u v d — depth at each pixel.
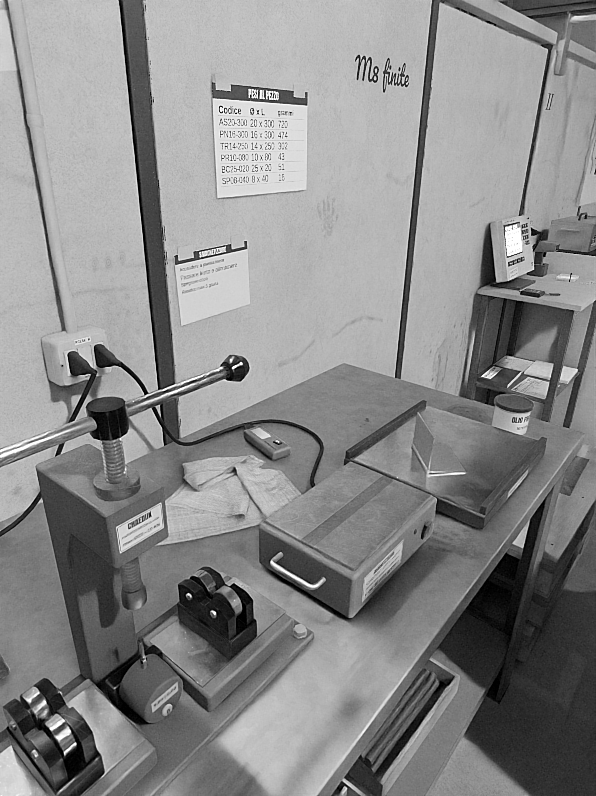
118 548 0.499
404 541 0.843
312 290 1.491
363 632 0.760
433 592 0.830
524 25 2.026
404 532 0.833
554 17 5.792
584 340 2.618
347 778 1.233
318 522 0.834
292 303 1.440
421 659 0.735
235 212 1.198
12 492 0.976
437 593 0.829
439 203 1.916
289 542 0.802
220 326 1.260
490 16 1.840
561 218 2.798
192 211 1.108
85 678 0.674
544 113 2.379
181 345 1.185
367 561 0.766
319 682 0.688
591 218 2.806
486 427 1.241
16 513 0.994
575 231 2.645
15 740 0.543
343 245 1.544
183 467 1.124
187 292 1.151
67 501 0.525
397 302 1.882
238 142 1.143
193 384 0.547
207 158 1.100
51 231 0.879
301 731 0.630
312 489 0.914
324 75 1.292
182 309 1.153
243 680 0.673
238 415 1.367
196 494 1.026
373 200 1.596
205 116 1.068
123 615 0.658
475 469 1.077
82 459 0.564
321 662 0.714
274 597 0.816
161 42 0.955
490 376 2.556
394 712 1.329
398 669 0.707
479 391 2.833
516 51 2.049
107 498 0.498
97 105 0.900
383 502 0.883
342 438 1.267
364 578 0.760
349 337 1.705
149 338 1.114
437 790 1.400
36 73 0.817
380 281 1.755
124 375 1.092
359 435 1.282
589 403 2.797
